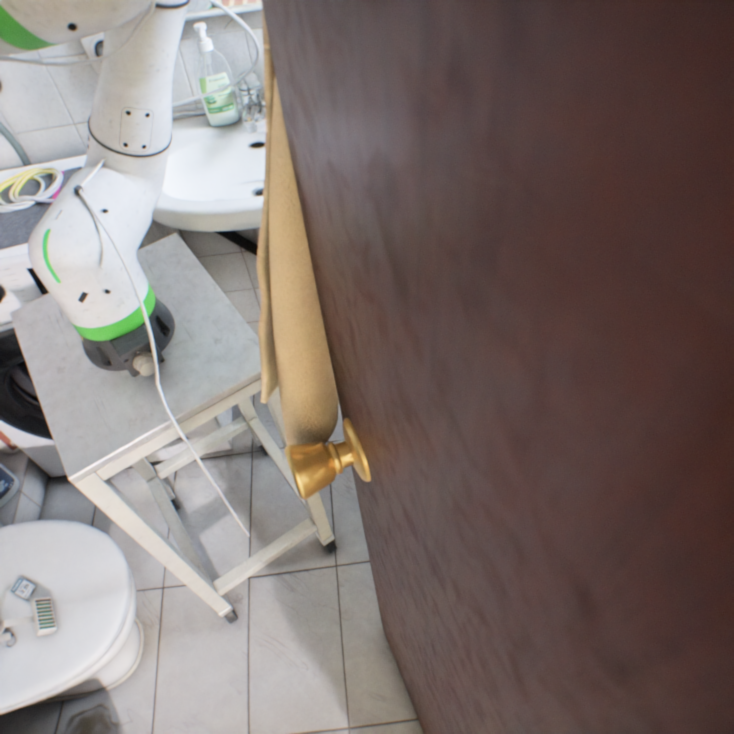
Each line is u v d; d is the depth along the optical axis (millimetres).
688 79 63
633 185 78
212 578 1533
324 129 241
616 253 87
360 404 423
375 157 186
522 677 230
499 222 120
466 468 207
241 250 1643
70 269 731
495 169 114
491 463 178
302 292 439
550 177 97
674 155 69
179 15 669
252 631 1442
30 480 1648
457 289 155
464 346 165
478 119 113
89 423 833
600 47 74
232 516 1640
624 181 79
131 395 860
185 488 1705
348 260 286
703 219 68
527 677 222
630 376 94
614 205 83
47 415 847
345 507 1635
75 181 785
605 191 84
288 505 1650
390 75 150
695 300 74
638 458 99
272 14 262
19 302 1149
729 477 78
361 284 275
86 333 837
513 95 98
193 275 1019
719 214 65
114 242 740
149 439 824
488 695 318
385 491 454
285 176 364
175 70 1212
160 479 1530
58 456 1644
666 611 106
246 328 931
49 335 951
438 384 204
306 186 331
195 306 970
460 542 257
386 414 330
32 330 961
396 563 560
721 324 71
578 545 136
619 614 126
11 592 1100
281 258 415
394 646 1162
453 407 196
